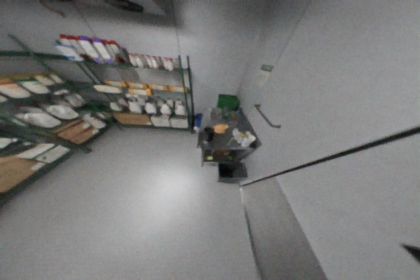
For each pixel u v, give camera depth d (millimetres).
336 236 396
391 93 284
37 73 1292
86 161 1486
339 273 379
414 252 249
